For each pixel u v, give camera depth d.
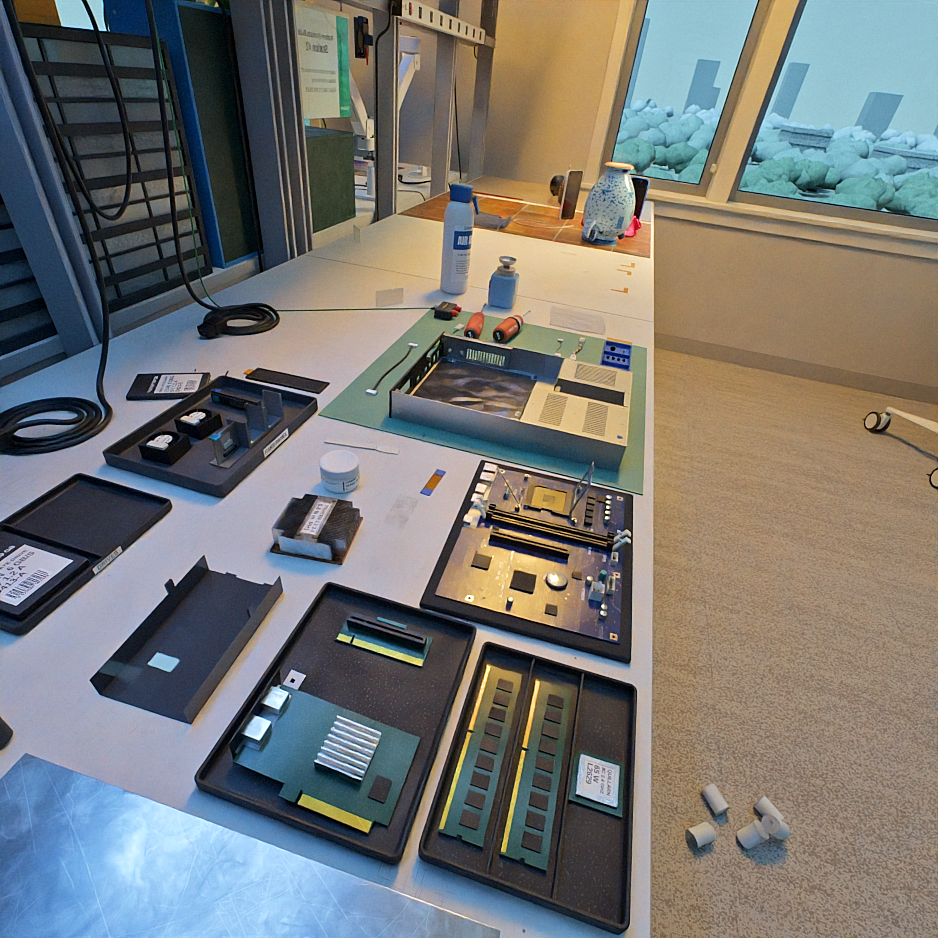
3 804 0.318
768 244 2.791
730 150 2.644
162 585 0.482
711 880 1.042
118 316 0.945
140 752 0.367
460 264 1.160
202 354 0.851
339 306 1.076
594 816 0.361
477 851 0.338
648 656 0.474
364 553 0.540
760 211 2.694
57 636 0.431
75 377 0.755
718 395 2.821
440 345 0.903
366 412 0.755
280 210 1.219
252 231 1.249
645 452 0.748
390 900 0.300
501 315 1.126
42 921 0.278
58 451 0.620
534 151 2.844
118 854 0.305
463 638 0.467
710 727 1.302
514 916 0.315
